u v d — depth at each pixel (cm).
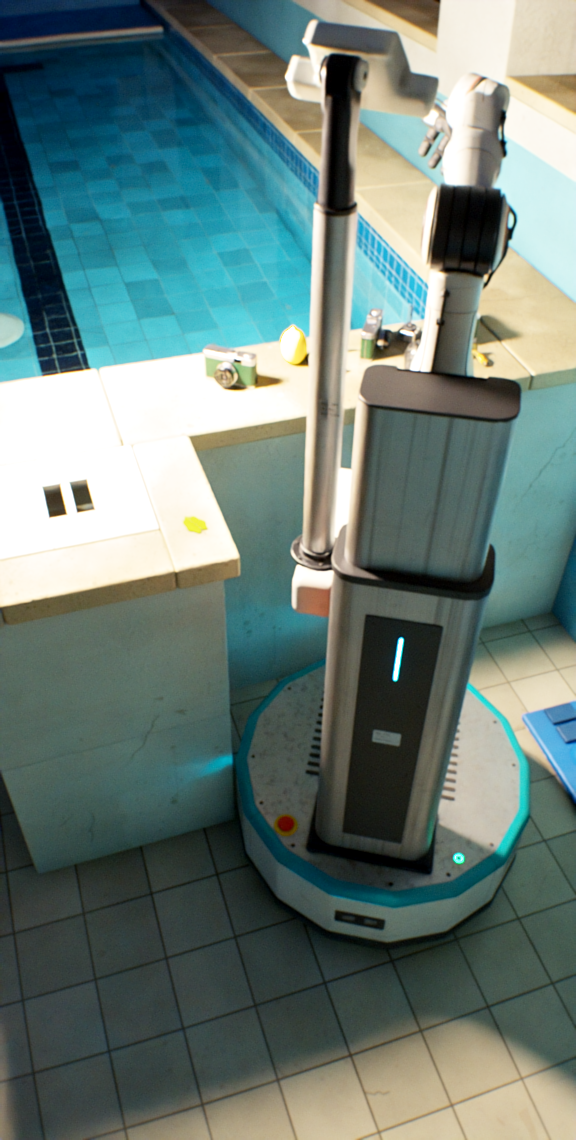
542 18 219.1
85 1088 168.4
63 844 195.3
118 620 155.2
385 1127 164.3
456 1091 169.0
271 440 187.5
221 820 209.2
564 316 213.7
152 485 164.5
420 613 127.6
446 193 107.2
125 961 186.6
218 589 157.9
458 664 133.6
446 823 181.4
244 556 207.5
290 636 232.1
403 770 153.7
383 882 172.0
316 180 302.2
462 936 191.5
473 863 175.2
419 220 253.6
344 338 118.0
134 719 174.6
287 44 371.0
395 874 173.3
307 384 190.4
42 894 197.0
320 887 172.6
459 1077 170.9
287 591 220.2
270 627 227.2
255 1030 177.0
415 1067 172.2
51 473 166.8
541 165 221.2
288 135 313.5
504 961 187.6
